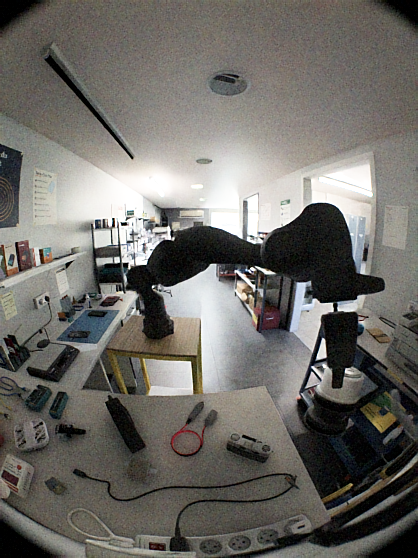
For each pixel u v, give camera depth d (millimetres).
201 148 1588
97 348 871
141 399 500
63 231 1305
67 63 289
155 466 287
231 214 8036
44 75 291
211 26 279
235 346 2205
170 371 1759
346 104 611
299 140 1238
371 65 255
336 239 266
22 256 743
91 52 295
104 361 1396
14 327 713
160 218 7271
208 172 2454
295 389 1463
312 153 1453
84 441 306
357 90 460
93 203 1833
